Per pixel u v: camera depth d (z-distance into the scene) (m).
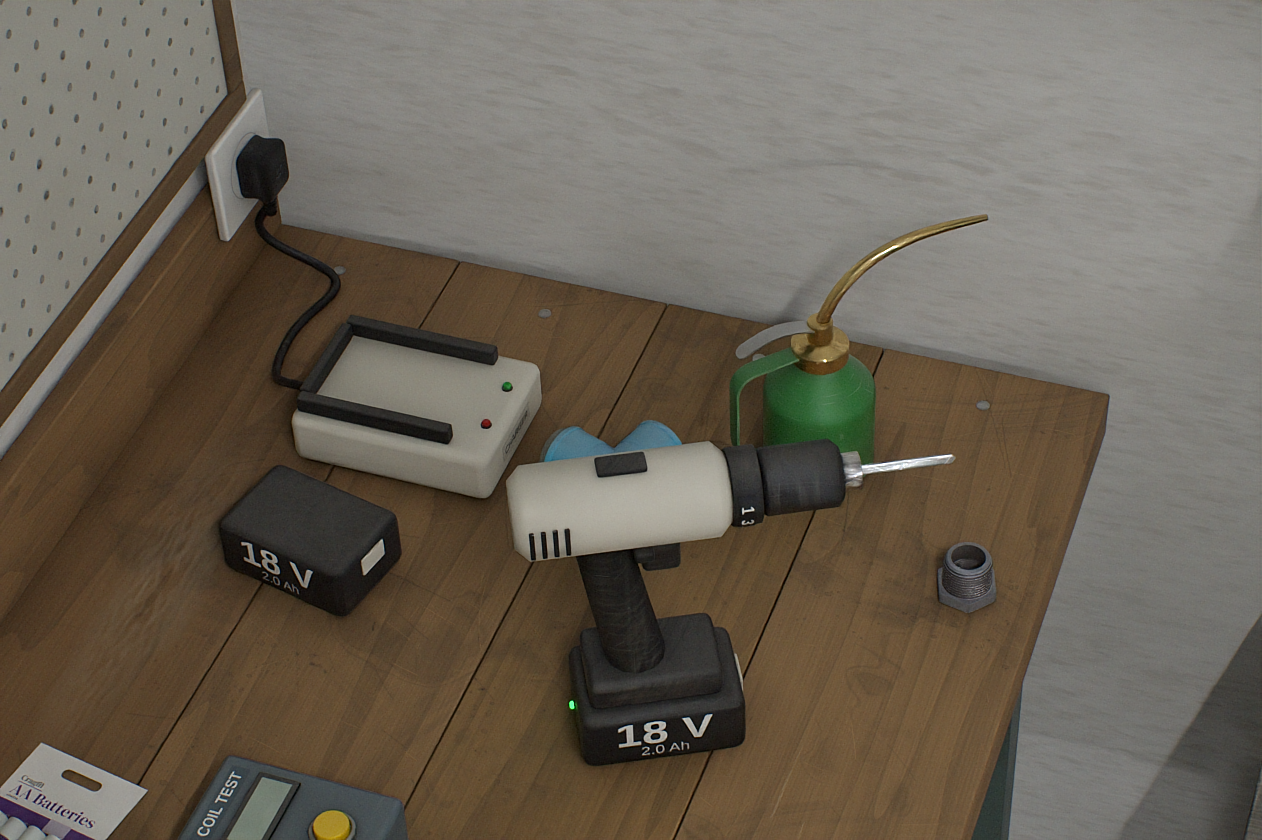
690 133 1.968
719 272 2.049
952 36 1.835
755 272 2.037
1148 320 1.941
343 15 2.005
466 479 1.893
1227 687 2.162
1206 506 2.041
